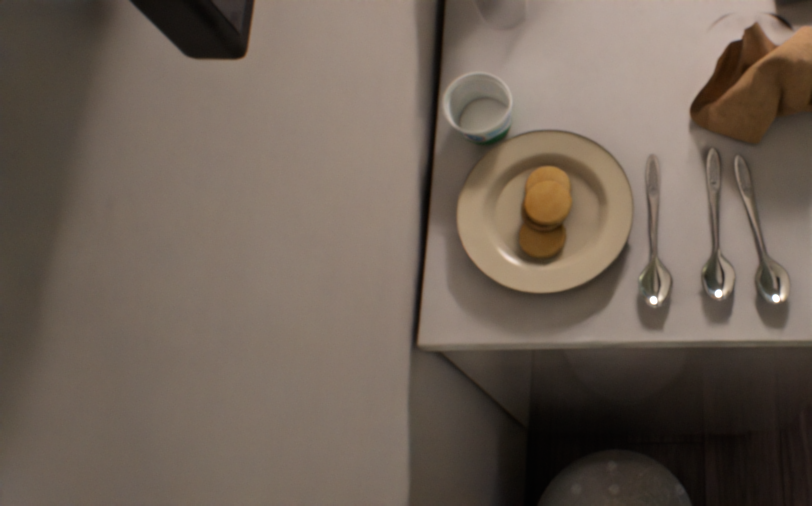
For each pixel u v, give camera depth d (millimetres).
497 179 986
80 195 435
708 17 1070
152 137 492
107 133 456
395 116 906
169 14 416
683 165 1006
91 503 445
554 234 964
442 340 939
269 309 623
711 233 978
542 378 1194
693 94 1036
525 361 1090
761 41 983
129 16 476
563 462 1775
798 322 945
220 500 562
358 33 806
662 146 1014
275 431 634
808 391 1319
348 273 770
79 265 434
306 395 685
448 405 1108
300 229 674
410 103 958
